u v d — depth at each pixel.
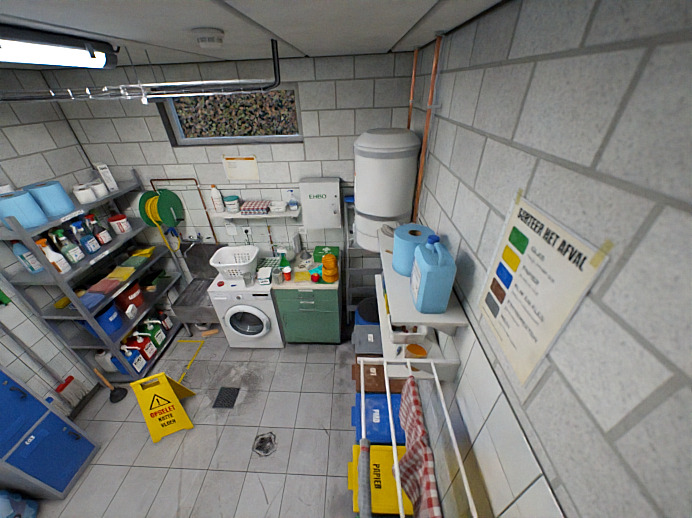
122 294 2.417
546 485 0.612
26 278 1.851
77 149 2.336
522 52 0.701
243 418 2.249
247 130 5.375
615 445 0.455
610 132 0.463
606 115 0.469
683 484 0.362
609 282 0.465
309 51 1.631
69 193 2.268
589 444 0.504
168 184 2.523
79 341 2.247
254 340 2.771
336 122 2.150
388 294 1.177
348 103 2.071
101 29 0.891
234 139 2.359
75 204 2.032
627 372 0.435
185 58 1.735
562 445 0.569
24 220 1.664
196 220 2.717
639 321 0.415
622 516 0.443
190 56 1.648
